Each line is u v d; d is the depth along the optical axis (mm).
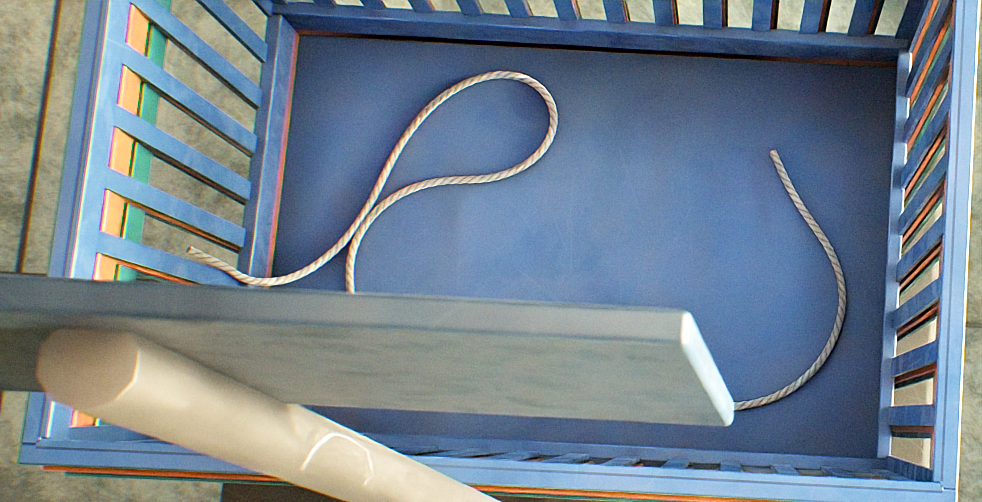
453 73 1151
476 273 1126
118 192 968
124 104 975
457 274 1126
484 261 1127
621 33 1118
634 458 1045
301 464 580
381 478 661
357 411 1109
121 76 973
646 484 905
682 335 425
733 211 1133
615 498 956
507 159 1140
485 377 489
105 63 950
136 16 985
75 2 1534
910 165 1070
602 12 1532
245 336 444
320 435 588
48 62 1524
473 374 485
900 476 1005
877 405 1109
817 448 1104
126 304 427
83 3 1534
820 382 1112
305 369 491
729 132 1143
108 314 427
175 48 1527
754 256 1127
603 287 1124
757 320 1120
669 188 1136
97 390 443
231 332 440
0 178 1506
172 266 1019
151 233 1496
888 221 1131
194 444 507
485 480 906
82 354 445
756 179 1137
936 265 1184
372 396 536
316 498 1156
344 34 1150
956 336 919
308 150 1141
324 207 1134
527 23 1119
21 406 1470
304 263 1127
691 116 1145
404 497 702
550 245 1129
